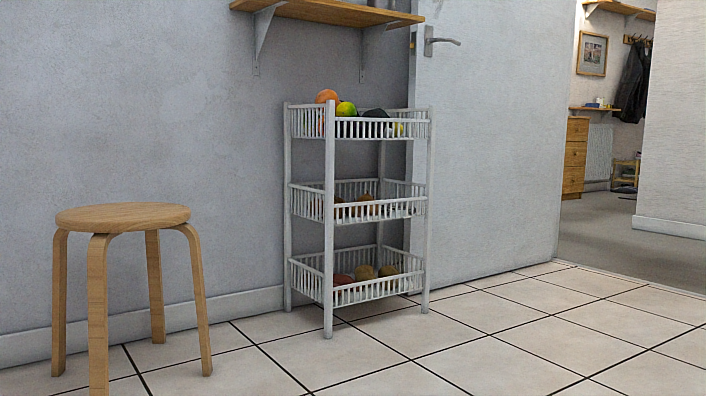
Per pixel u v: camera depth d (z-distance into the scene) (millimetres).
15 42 1339
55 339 1355
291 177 1849
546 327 1764
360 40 1939
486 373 1425
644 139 3464
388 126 1670
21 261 1410
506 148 2298
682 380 1410
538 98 2393
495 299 2041
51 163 1419
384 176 2034
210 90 1642
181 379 1364
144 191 1567
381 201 1692
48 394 1283
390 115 2069
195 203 1662
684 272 2482
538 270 2470
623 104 5498
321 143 1902
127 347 1553
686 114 3246
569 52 2553
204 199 1677
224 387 1326
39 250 1430
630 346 1623
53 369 1367
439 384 1360
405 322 1784
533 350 1579
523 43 2274
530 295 2097
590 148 5382
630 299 2072
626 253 2842
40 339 1448
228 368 1429
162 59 1548
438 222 2095
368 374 1409
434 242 2096
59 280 1332
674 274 2444
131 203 1444
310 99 1852
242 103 1708
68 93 1421
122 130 1510
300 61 1810
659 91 3367
